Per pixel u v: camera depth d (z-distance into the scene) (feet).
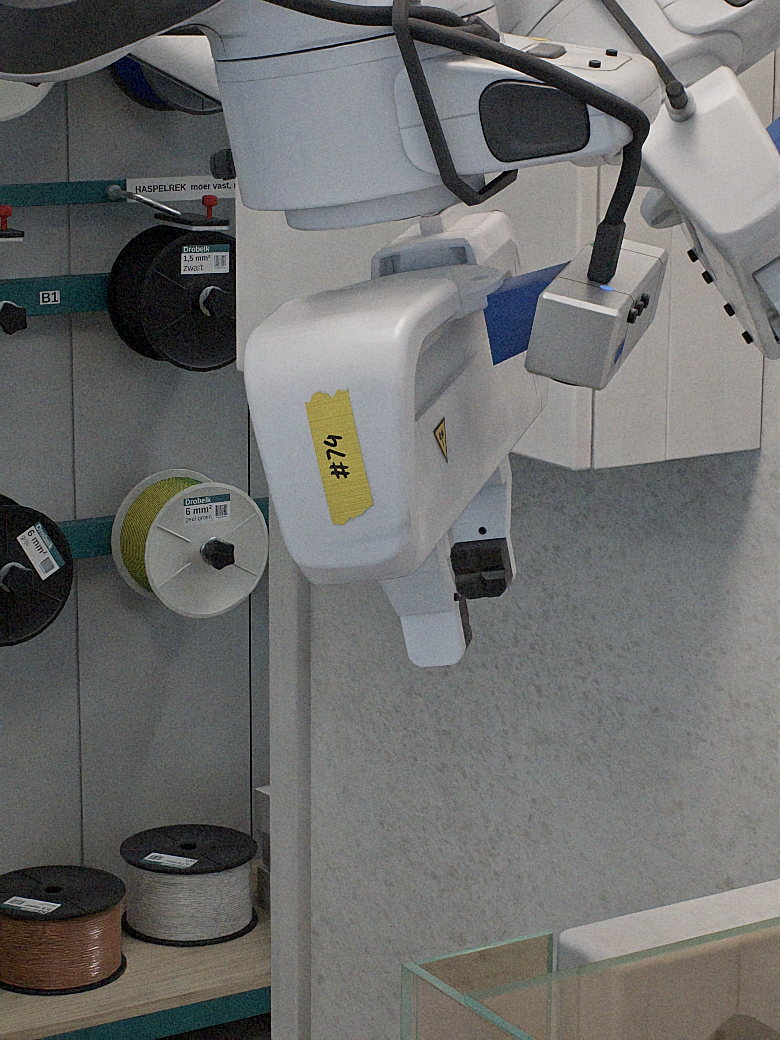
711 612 4.944
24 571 11.072
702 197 3.071
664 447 4.627
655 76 2.478
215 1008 11.148
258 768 12.874
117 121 11.770
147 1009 10.961
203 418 12.315
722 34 3.350
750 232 3.054
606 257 2.429
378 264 2.658
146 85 11.244
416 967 2.784
